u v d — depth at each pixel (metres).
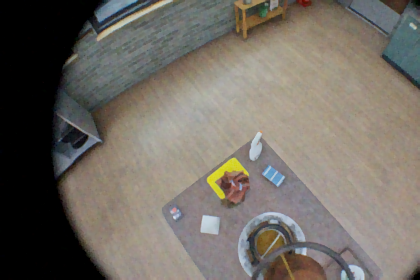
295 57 2.538
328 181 1.879
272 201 1.104
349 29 2.860
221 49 2.555
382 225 1.713
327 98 2.283
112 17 1.590
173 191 1.788
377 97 2.326
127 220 1.655
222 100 2.220
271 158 1.209
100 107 2.138
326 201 1.800
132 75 2.173
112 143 1.958
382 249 1.622
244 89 2.294
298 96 2.279
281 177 1.143
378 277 0.938
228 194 1.095
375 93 2.351
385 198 1.821
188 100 2.206
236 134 2.052
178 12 1.977
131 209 1.698
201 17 2.228
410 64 2.292
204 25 2.350
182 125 2.073
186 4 1.964
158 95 2.224
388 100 2.316
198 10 2.124
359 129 2.128
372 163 1.968
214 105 2.189
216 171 1.162
